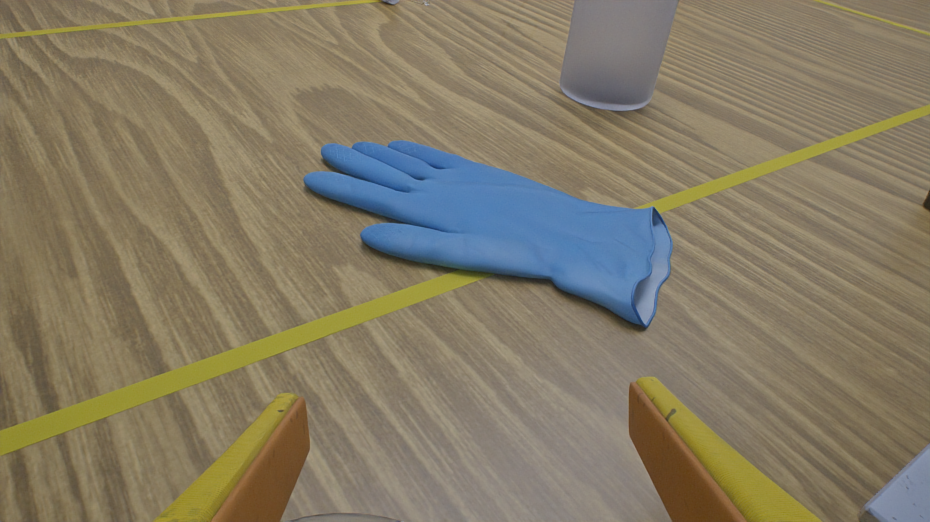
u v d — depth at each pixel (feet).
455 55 2.114
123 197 1.283
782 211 1.467
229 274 1.120
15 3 2.165
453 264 1.168
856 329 1.147
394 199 1.292
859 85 2.233
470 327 1.064
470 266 1.166
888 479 0.887
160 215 1.244
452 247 1.179
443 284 1.147
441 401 0.932
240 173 1.395
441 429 0.892
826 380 1.035
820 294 1.222
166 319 1.018
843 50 2.565
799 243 1.363
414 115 1.711
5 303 1.015
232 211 1.276
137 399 0.887
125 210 1.247
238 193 1.330
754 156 1.690
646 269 1.179
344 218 1.290
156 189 1.316
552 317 1.102
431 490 0.814
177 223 1.227
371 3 2.510
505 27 2.408
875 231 1.432
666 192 1.491
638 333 1.088
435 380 0.964
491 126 1.697
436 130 1.649
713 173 1.590
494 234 1.211
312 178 1.348
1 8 2.114
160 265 1.123
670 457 0.263
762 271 1.267
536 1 2.745
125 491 0.776
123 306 1.033
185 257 1.147
